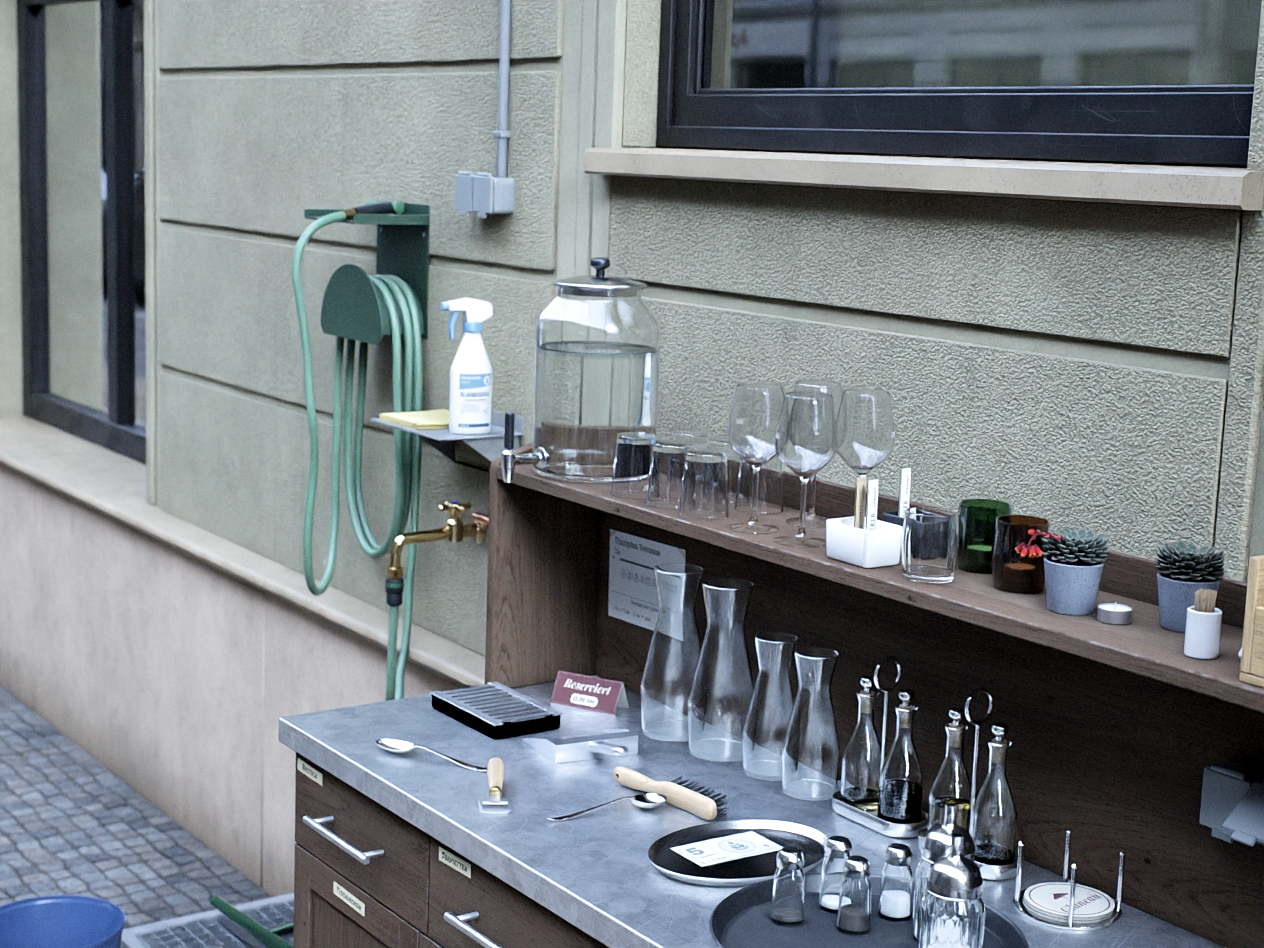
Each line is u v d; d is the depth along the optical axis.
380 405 4.040
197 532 4.839
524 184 3.528
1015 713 2.477
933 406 2.693
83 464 5.726
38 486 5.798
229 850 4.773
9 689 6.152
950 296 2.653
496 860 2.458
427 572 3.918
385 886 2.759
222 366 4.696
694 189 3.111
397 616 3.649
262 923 4.060
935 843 2.167
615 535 3.195
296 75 4.286
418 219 3.807
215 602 4.752
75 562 5.570
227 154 4.594
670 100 3.308
